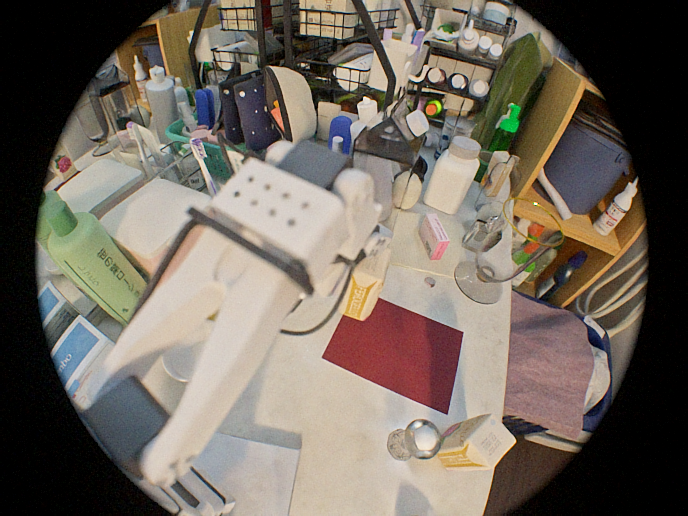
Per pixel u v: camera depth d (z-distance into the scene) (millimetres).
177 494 144
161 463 79
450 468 258
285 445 287
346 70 481
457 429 256
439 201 558
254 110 461
